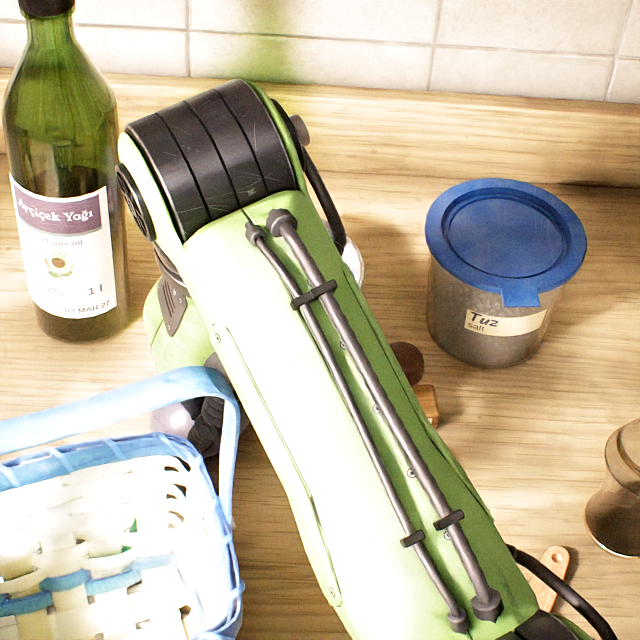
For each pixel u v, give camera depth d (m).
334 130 1.046
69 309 0.896
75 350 0.928
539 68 1.028
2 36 1.007
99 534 0.759
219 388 0.617
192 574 0.769
